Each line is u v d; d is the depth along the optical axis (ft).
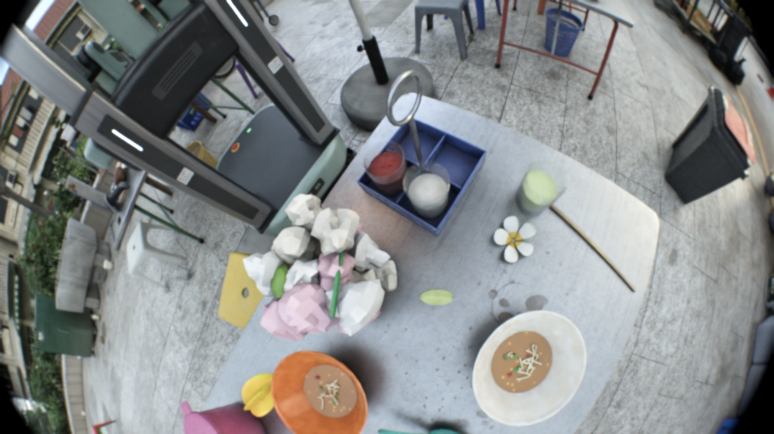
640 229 0.935
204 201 1.822
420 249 1.257
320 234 0.820
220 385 1.240
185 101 1.313
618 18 1.491
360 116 3.518
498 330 0.849
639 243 0.916
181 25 0.973
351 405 1.004
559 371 0.785
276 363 1.221
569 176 1.165
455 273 1.173
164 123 1.252
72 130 3.133
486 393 0.816
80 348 3.618
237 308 2.217
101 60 0.871
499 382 0.887
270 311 0.791
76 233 3.895
